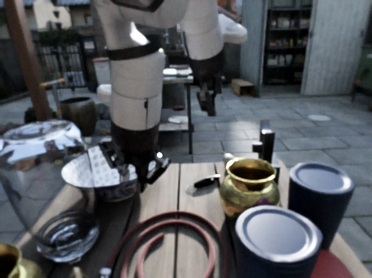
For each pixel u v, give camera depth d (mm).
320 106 3490
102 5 245
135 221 452
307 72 4000
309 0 4871
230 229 426
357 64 3929
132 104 311
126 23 285
